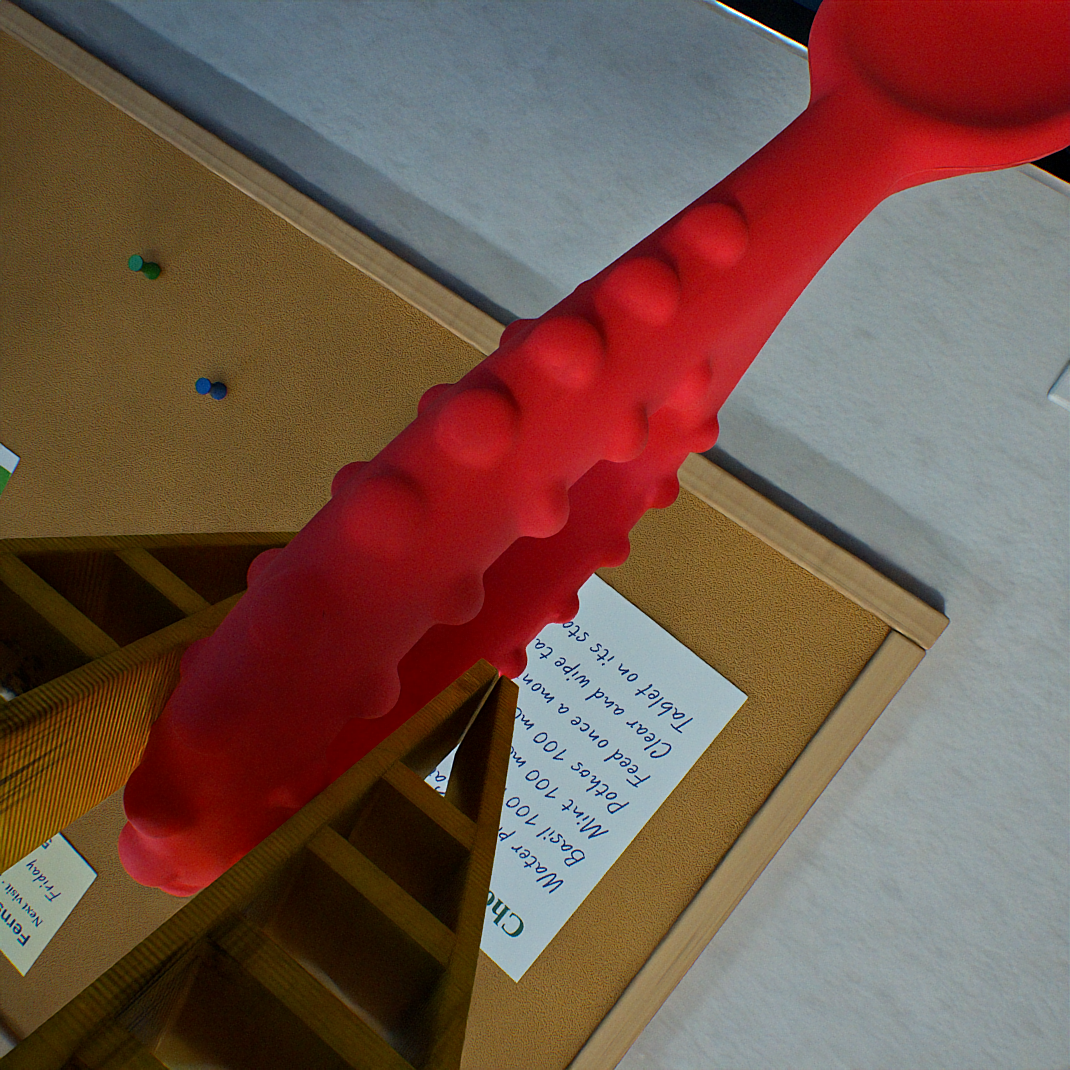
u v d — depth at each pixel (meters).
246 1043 0.053
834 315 0.388
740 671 0.383
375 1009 0.061
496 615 0.093
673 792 0.390
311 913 0.060
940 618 0.359
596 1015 0.397
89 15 0.493
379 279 0.425
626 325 0.064
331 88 0.453
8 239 0.488
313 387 0.439
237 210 0.451
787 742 0.378
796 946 0.388
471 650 0.092
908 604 0.362
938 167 0.082
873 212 0.385
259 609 0.055
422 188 0.440
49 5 0.500
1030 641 0.366
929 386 0.378
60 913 0.470
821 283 0.390
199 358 0.456
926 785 0.375
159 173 0.464
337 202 0.451
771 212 0.071
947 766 0.373
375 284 0.431
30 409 0.482
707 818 0.386
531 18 0.427
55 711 0.057
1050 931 0.362
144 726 0.069
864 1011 0.380
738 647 0.384
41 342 0.481
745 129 0.400
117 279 0.469
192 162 0.459
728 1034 0.395
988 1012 0.368
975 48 0.096
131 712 0.065
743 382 0.398
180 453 0.457
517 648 0.095
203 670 0.058
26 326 0.484
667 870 0.390
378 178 0.446
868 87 0.081
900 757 0.378
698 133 0.405
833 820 0.385
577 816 0.399
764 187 0.072
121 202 0.470
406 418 0.425
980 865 0.370
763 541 0.382
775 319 0.082
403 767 0.066
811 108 0.080
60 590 0.069
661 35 0.410
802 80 0.394
